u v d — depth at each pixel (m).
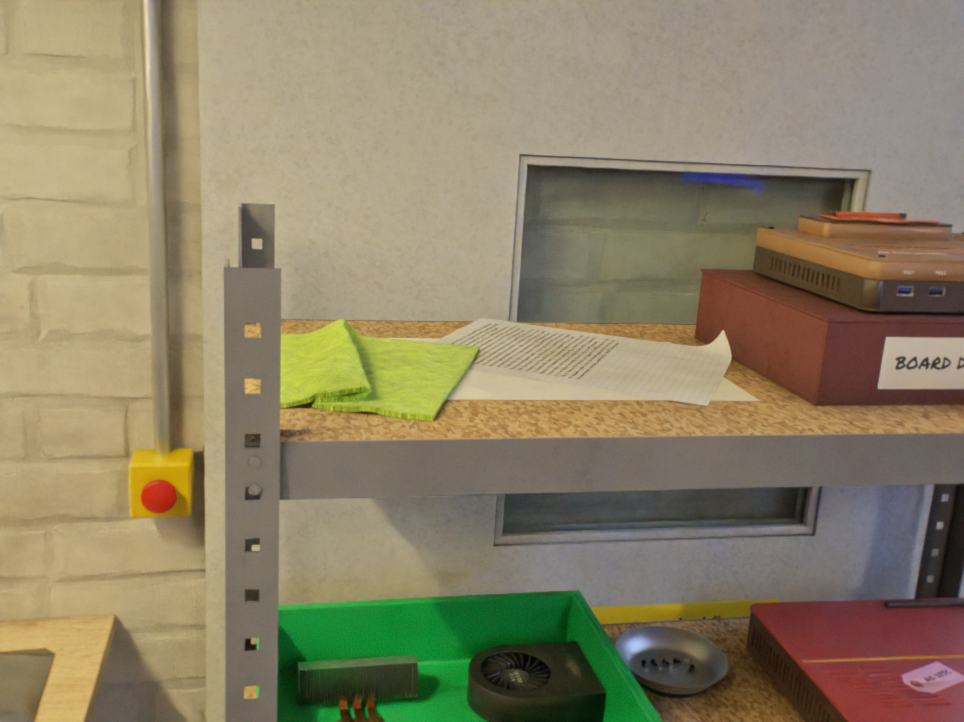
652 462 0.728
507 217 1.118
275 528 0.678
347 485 0.684
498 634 1.107
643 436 0.722
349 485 0.685
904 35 1.159
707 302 1.030
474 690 1.009
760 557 1.305
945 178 1.217
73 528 1.177
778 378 0.889
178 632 1.240
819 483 0.762
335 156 1.062
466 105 1.077
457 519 1.202
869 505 1.319
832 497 1.304
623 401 0.810
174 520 1.202
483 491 0.707
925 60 1.172
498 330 1.041
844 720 0.962
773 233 0.985
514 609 1.103
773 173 1.174
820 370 0.822
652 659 1.110
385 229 1.093
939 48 1.172
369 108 1.057
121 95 1.068
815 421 0.786
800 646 1.081
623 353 0.969
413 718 0.998
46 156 1.067
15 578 1.180
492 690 0.994
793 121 1.158
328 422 0.714
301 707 1.006
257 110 1.034
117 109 1.071
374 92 1.054
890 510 1.328
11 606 1.187
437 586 1.220
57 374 1.129
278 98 1.036
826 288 0.893
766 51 1.130
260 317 0.639
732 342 0.975
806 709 1.032
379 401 0.754
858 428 0.775
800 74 1.145
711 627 1.221
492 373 0.871
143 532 1.196
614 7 1.082
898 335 0.828
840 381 0.828
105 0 1.041
